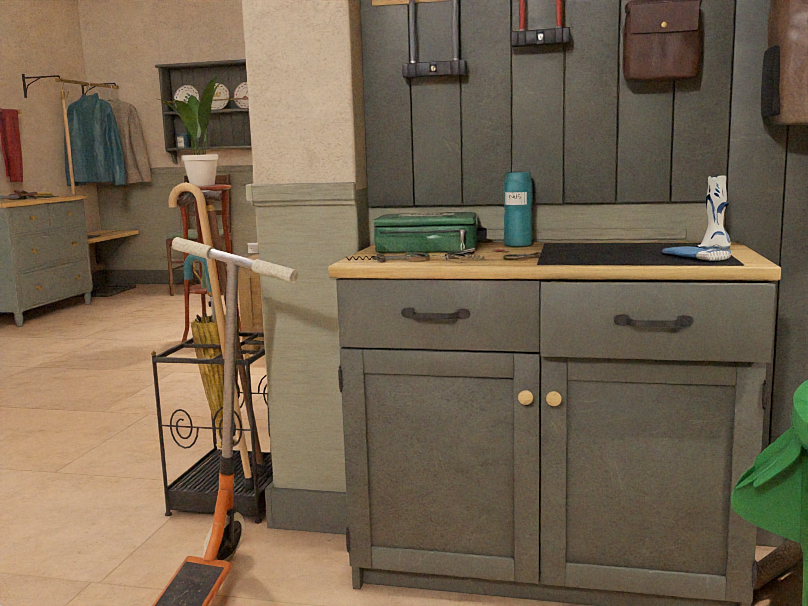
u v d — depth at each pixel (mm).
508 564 1774
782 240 1891
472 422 1737
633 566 1717
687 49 1777
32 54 5795
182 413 3245
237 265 1763
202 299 4557
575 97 1934
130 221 6570
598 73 1912
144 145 6260
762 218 1891
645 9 1770
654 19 1769
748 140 1866
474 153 2014
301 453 2174
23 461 2779
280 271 1698
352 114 1965
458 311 1682
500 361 1689
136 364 4042
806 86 1644
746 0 1811
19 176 5522
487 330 1682
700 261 1599
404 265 1693
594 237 1998
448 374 1721
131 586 1946
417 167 2054
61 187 6137
